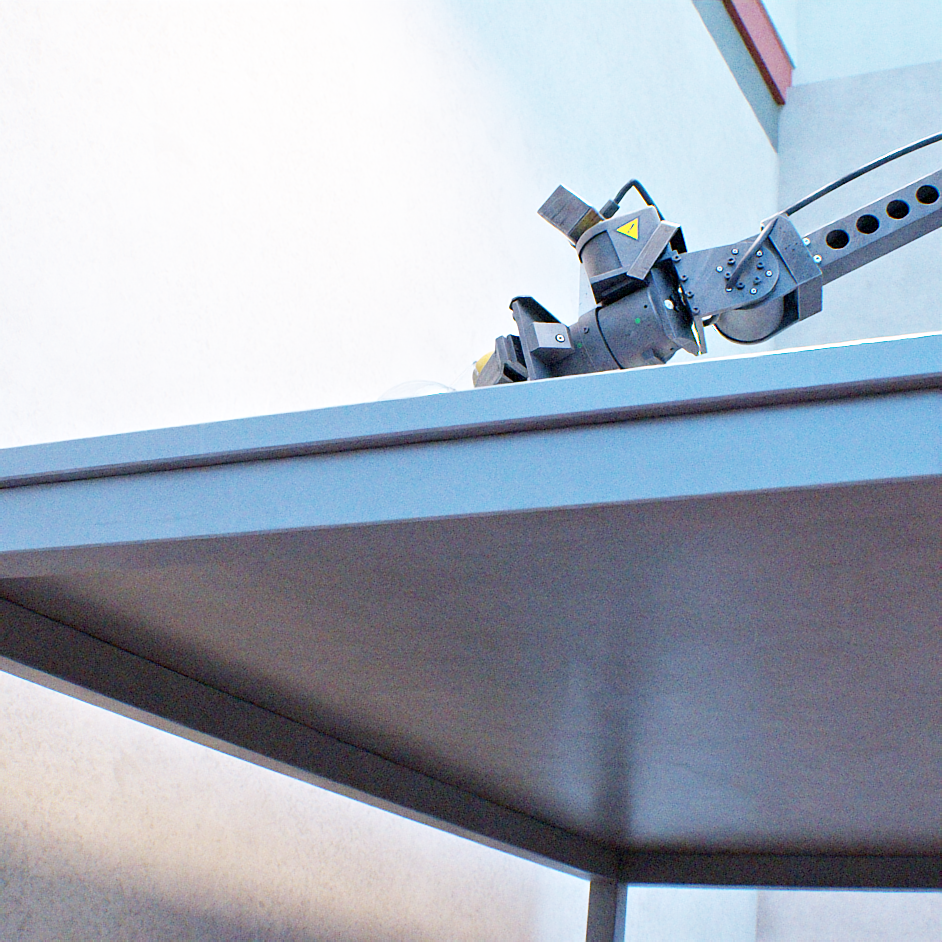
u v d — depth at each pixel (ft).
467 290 6.877
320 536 2.531
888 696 3.742
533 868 6.971
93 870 4.381
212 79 5.256
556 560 2.972
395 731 4.691
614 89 8.798
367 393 6.019
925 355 2.082
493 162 7.240
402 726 4.609
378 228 6.207
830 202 11.591
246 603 3.477
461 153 6.944
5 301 4.271
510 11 7.577
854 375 2.121
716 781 4.994
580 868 6.434
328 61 5.964
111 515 2.715
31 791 4.190
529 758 4.901
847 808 5.278
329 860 5.488
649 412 2.275
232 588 3.373
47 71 4.497
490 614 3.369
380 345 6.142
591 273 4.038
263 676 4.158
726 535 2.748
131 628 3.804
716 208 10.357
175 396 4.934
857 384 2.119
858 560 2.809
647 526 2.336
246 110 5.428
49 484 2.817
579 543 2.864
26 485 2.850
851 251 3.898
